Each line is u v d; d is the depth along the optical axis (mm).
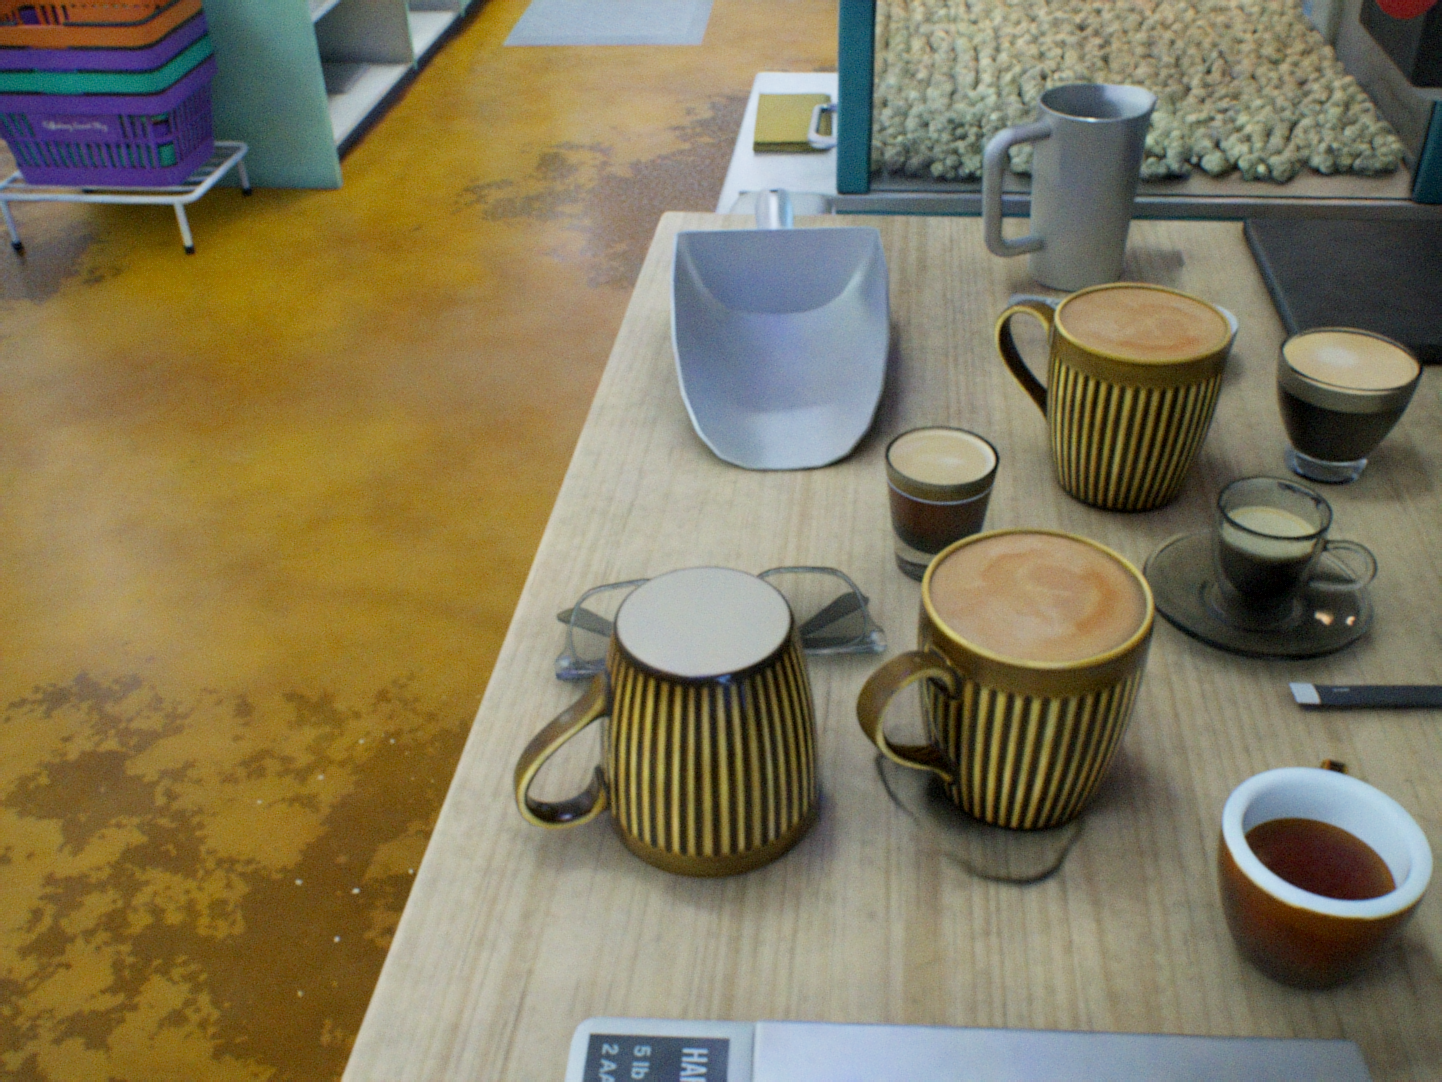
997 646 487
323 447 2466
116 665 2007
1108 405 660
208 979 1567
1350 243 917
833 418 771
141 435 2517
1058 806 521
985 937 496
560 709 597
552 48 4289
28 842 1739
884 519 703
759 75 1640
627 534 699
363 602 2108
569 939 501
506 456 2426
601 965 491
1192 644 620
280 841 1729
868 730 492
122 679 1982
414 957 496
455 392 2609
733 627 496
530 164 3522
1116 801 546
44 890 1677
